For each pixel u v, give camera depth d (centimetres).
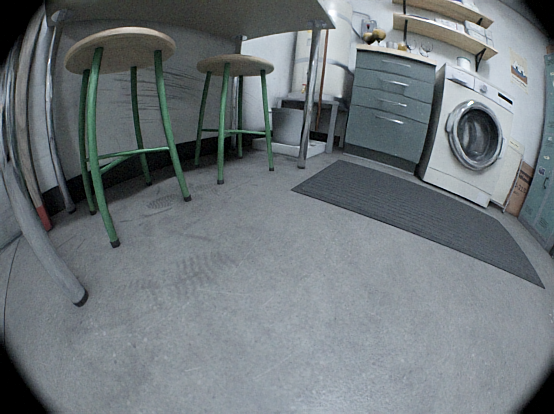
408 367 13.3
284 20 49.6
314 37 52.1
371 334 19.1
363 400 10.7
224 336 18.1
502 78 44.3
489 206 80.0
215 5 34.2
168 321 17.8
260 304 23.3
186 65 59.5
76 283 13.1
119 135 47.5
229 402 10.5
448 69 54.2
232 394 11.5
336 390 12.4
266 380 13.6
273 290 25.8
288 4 36.8
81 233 26.1
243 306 22.7
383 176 88.2
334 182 69.4
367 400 10.6
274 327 20.3
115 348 11.0
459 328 15.9
